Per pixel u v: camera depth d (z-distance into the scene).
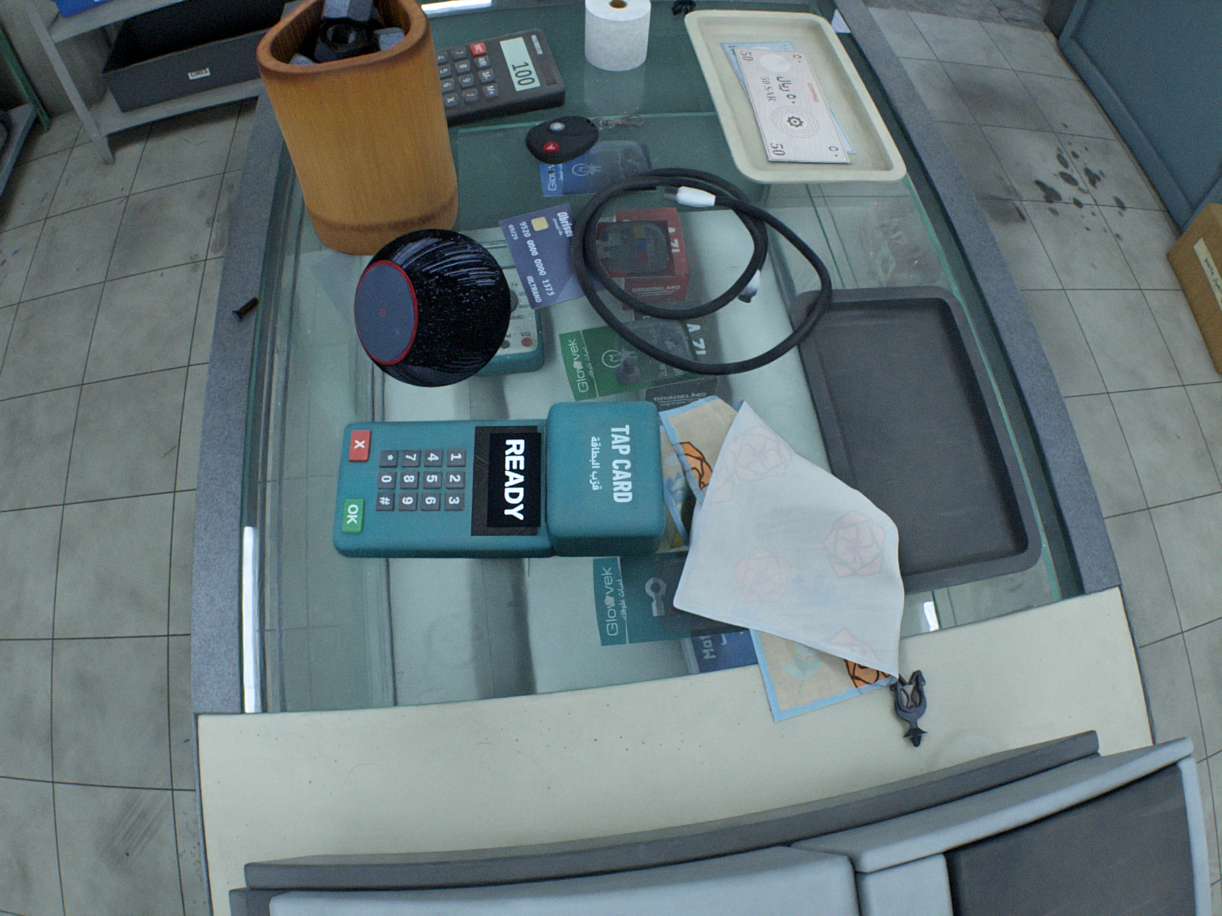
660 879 0.253
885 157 0.605
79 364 1.608
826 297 0.522
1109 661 0.448
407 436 0.473
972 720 0.434
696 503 0.485
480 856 0.319
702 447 0.502
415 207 0.526
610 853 0.305
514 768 0.421
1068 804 0.225
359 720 0.428
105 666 1.328
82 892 1.130
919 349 0.538
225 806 0.401
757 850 0.301
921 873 0.217
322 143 0.458
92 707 1.291
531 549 0.451
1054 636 0.456
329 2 0.423
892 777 0.421
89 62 1.867
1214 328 1.689
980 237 0.591
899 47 2.157
